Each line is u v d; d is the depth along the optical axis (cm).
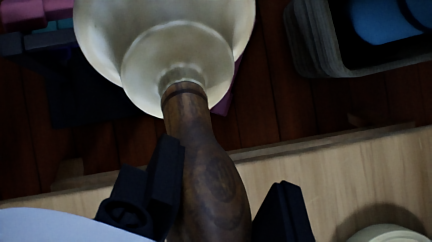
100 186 54.1
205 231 16.3
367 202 56.4
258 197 55.1
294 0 119.6
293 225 15.5
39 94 124.8
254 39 129.9
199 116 20.9
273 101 130.6
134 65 23.6
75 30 28.0
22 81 124.7
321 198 55.8
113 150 126.9
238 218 16.9
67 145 125.7
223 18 25.4
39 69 85.4
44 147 125.2
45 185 125.4
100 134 126.5
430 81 134.9
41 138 125.1
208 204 16.8
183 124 20.5
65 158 125.7
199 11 24.1
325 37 103.6
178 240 16.7
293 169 55.5
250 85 130.0
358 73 101.7
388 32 93.6
